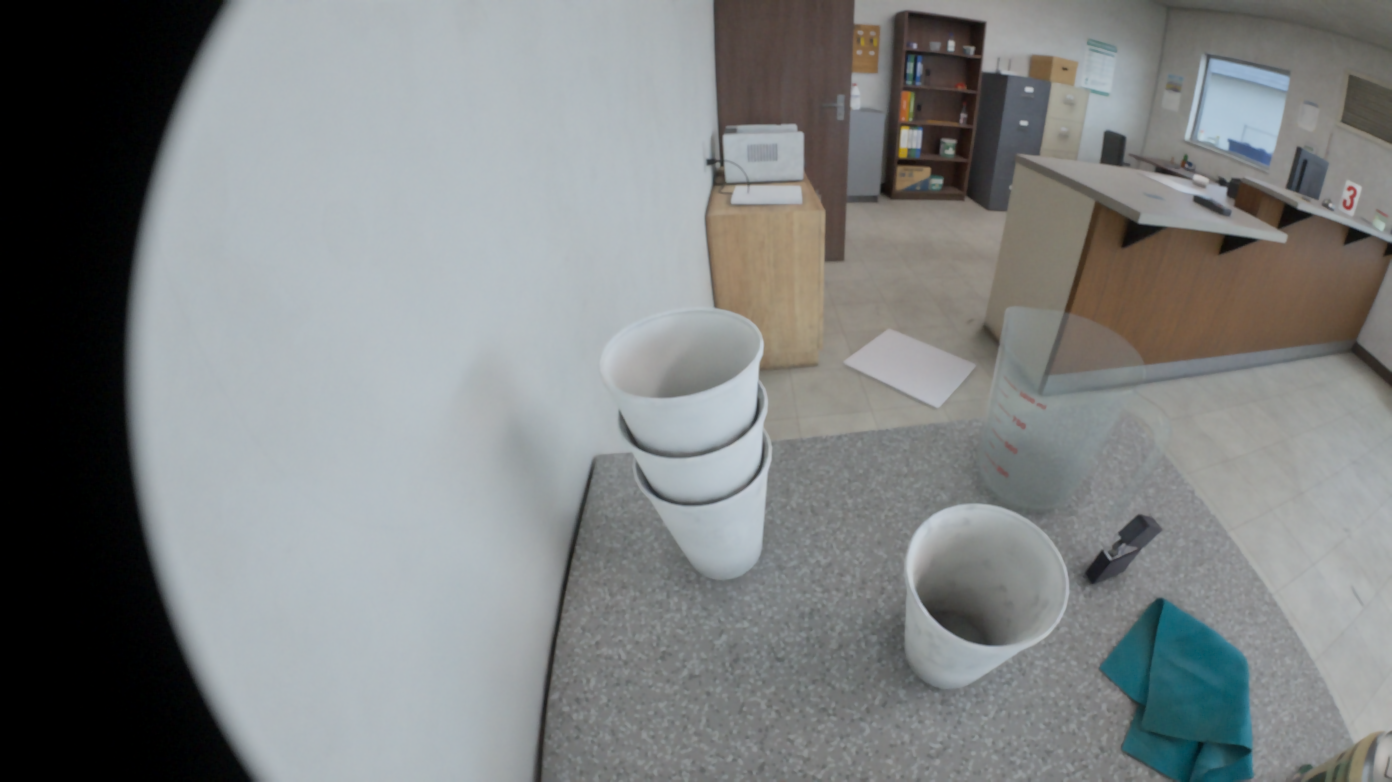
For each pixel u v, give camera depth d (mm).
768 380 2023
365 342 143
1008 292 2206
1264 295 1936
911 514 387
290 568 82
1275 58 2704
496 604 220
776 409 1869
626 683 257
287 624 72
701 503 261
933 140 4444
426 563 166
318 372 113
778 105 2473
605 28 457
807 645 292
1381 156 1943
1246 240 1545
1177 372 2115
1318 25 2048
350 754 74
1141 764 208
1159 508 387
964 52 3789
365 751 82
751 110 2466
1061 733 236
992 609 284
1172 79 4083
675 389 294
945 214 4164
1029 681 268
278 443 88
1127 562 321
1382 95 1717
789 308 1926
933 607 306
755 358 235
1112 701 249
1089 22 3869
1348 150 2265
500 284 270
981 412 1896
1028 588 252
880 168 4146
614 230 544
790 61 2334
